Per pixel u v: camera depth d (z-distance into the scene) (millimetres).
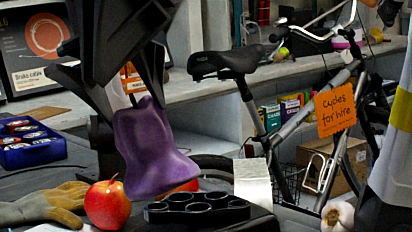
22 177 1287
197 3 2688
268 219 648
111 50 525
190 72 2028
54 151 1375
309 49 2902
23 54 2366
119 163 1172
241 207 636
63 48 751
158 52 804
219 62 1879
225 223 634
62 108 2152
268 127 2739
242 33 2765
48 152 1368
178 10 2749
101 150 1187
